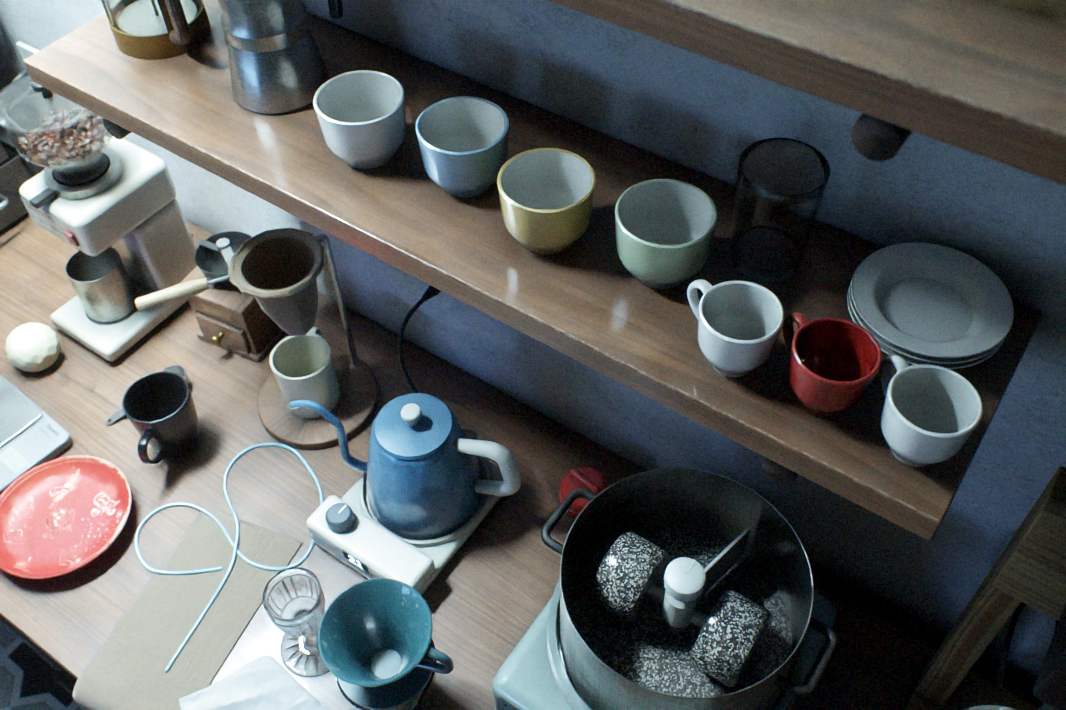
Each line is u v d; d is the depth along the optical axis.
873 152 0.545
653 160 0.963
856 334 0.750
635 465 1.360
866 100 0.523
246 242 1.248
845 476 0.733
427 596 1.240
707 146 0.927
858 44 0.523
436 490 1.209
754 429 0.760
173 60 1.081
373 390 1.431
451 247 0.890
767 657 1.054
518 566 1.265
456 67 1.056
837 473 0.735
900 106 0.514
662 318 0.832
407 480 1.190
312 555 1.279
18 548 1.278
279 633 1.211
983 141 0.500
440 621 1.219
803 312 0.834
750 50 0.544
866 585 1.235
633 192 0.845
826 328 0.756
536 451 1.377
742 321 0.801
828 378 0.780
